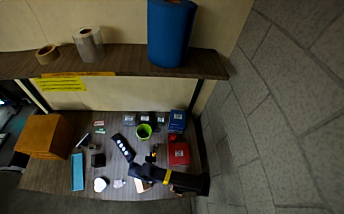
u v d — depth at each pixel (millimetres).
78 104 1027
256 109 544
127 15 538
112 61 541
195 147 1025
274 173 420
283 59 396
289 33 356
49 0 409
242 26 606
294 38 341
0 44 506
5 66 461
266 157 470
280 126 415
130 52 594
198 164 947
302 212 281
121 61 546
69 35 565
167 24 403
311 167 283
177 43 465
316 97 284
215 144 941
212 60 634
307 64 306
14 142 760
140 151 954
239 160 649
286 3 340
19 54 527
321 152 261
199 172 912
